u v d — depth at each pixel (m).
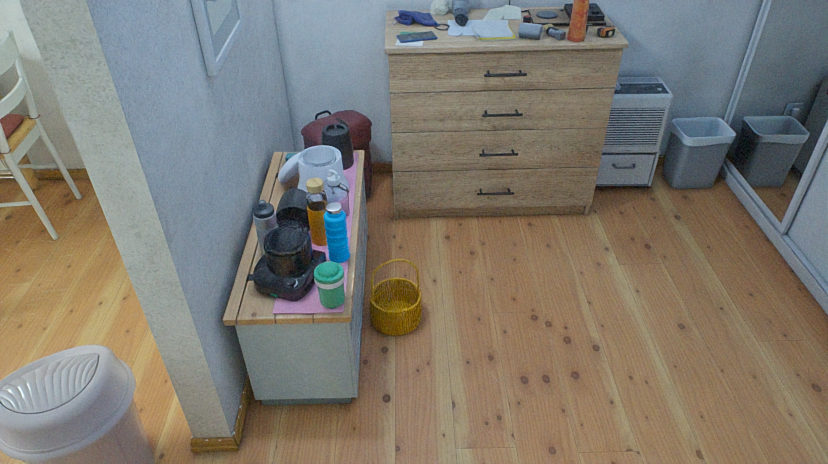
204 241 1.738
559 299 2.499
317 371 1.983
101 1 1.177
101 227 2.934
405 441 1.997
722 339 2.317
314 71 2.938
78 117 1.262
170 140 1.505
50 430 1.532
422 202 2.861
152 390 2.174
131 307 2.504
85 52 1.178
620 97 2.786
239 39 2.162
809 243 2.533
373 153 3.221
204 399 1.835
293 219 2.058
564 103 2.564
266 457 1.960
